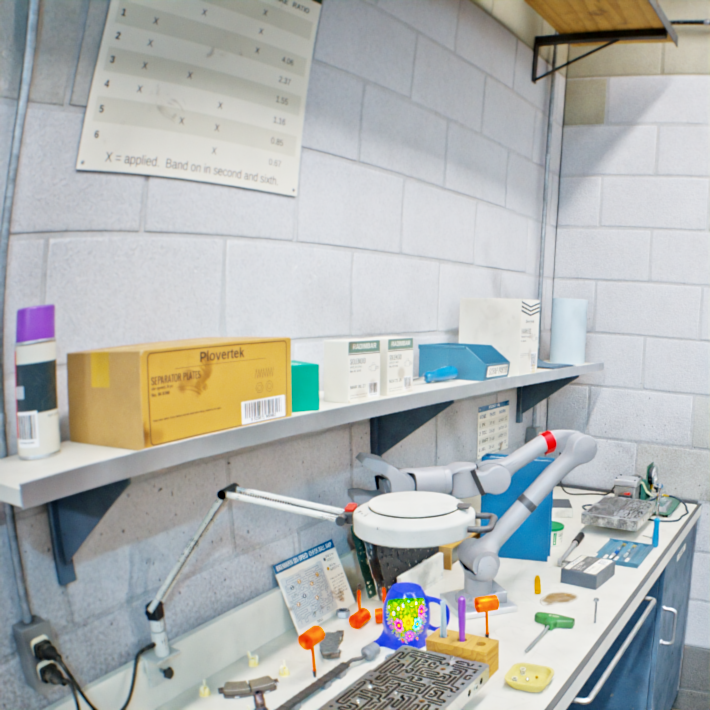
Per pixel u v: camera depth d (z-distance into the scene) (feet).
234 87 3.422
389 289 5.531
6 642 2.623
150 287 3.288
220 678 4.055
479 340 6.408
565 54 7.989
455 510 3.452
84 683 3.153
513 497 6.399
